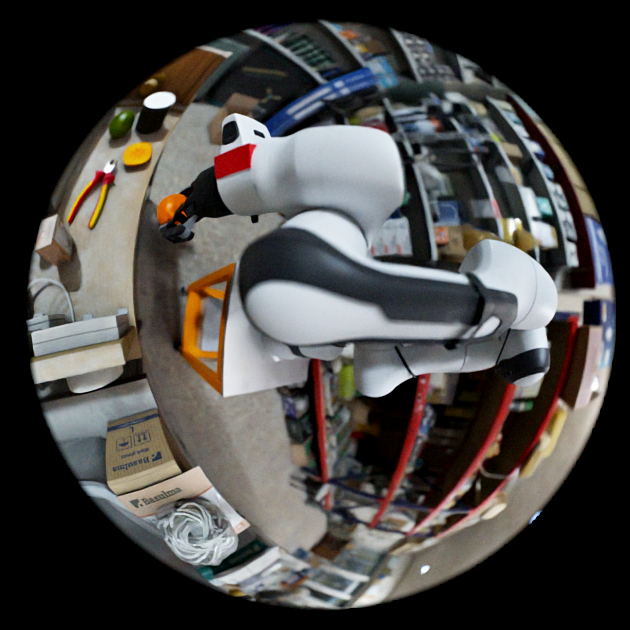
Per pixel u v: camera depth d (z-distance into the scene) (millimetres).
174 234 160
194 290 736
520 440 533
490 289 89
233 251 1125
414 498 1340
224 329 423
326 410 1451
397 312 99
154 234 636
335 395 1517
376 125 824
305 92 746
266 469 1300
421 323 103
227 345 420
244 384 459
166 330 756
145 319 645
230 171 113
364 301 96
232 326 434
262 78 436
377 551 1915
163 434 147
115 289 167
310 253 90
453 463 1112
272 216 1404
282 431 1538
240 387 447
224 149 106
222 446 975
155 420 168
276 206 150
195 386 889
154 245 650
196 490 110
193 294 733
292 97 802
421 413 915
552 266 435
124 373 199
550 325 521
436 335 114
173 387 760
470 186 765
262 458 1282
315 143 91
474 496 698
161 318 730
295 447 1597
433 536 660
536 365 117
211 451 887
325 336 118
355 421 1668
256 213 165
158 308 713
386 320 106
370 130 82
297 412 1590
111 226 133
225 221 1035
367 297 95
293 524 1503
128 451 82
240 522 140
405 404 1763
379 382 340
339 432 1588
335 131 85
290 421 1531
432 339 117
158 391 672
